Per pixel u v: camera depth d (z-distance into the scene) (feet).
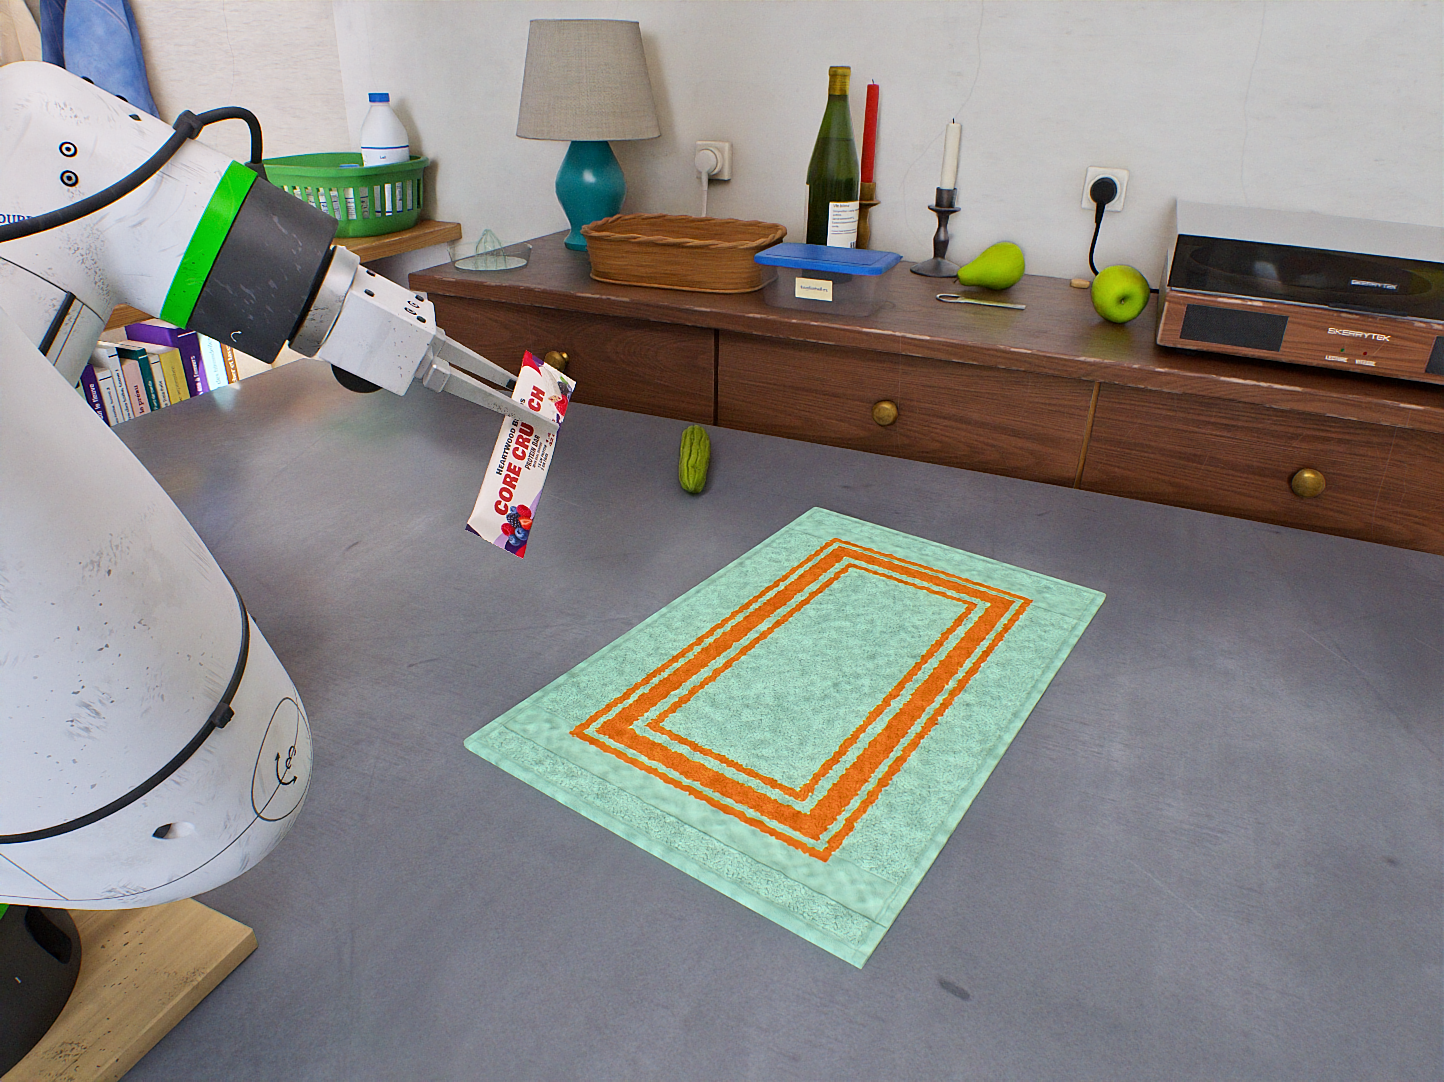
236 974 1.664
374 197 5.681
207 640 1.014
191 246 1.645
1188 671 2.578
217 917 1.711
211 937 1.671
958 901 1.858
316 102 6.385
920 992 1.671
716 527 3.309
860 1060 1.552
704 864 1.917
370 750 2.224
